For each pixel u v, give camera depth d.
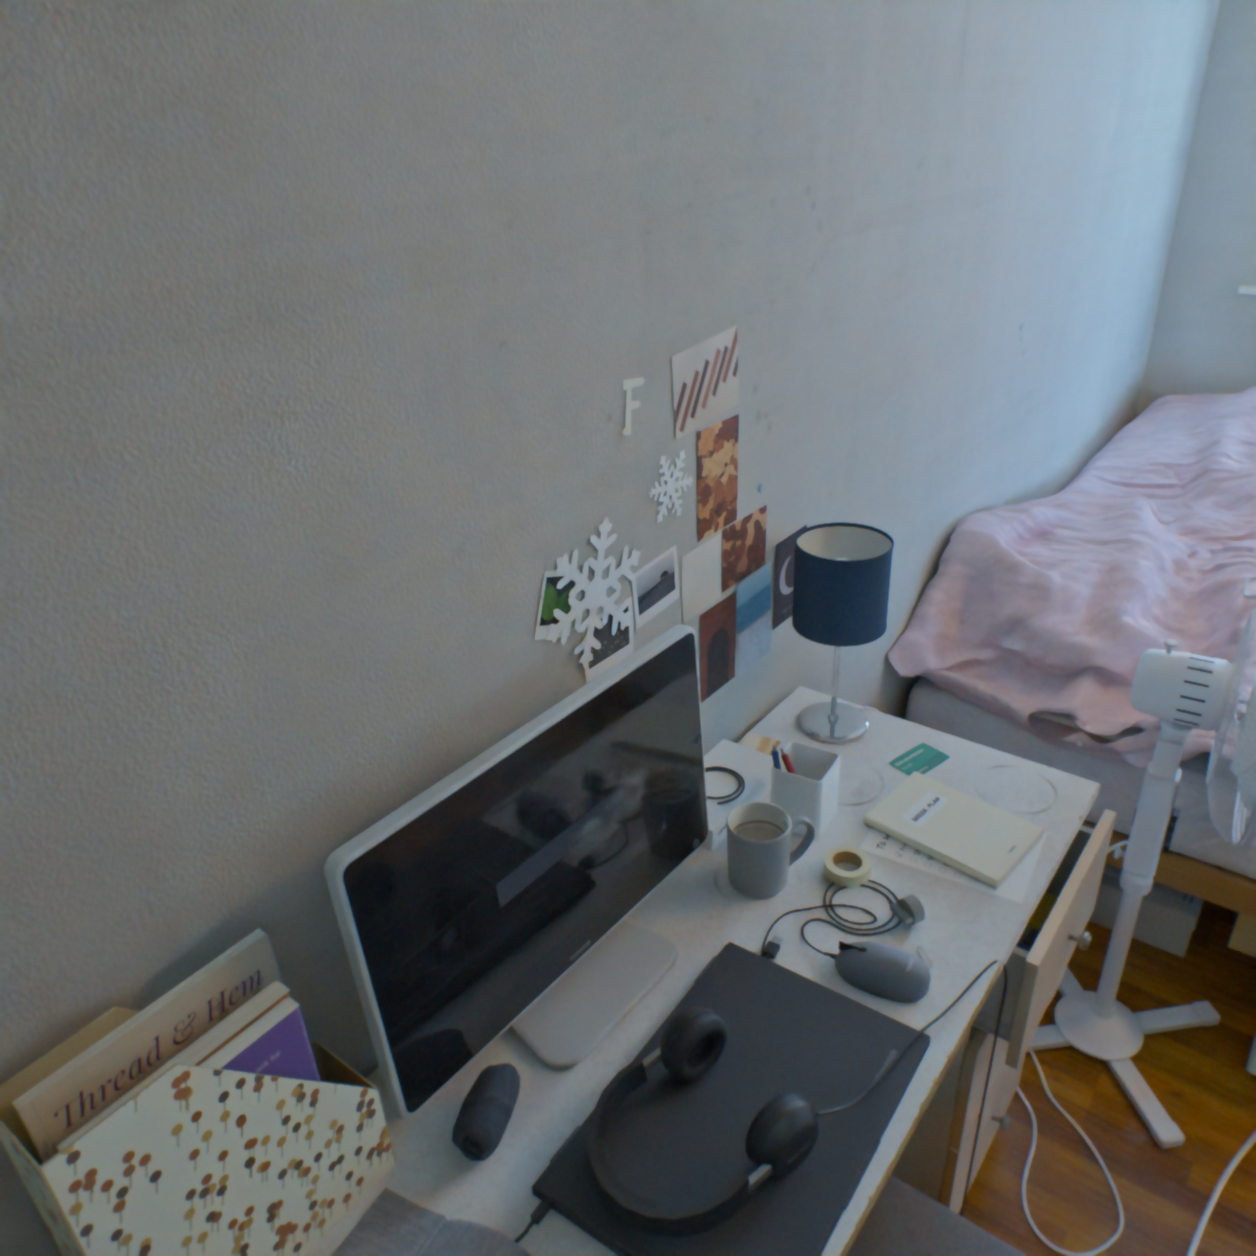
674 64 1.058
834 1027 1.064
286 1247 0.875
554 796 1.036
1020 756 2.043
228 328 0.736
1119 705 1.943
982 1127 1.515
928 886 1.273
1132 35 2.317
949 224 1.751
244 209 0.723
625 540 1.213
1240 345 3.212
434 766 1.042
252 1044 0.799
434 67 0.820
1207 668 1.497
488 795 0.956
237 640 0.812
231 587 0.795
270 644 0.839
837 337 1.521
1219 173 3.065
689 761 1.230
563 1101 1.024
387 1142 0.952
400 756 0.998
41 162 0.612
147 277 0.680
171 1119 0.737
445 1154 0.978
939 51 1.547
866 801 1.428
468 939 0.978
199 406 0.734
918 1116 0.997
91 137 0.631
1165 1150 1.707
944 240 1.752
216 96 0.686
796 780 1.328
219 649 0.801
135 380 0.692
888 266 1.599
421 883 0.911
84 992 0.783
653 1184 0.920
